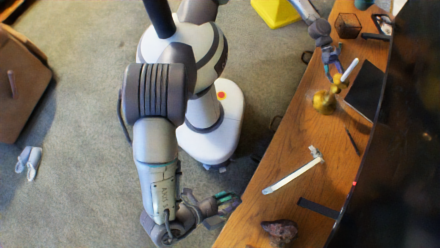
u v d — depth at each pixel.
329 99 0.715
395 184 0.381
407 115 0.448
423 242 0.234
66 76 1.535
